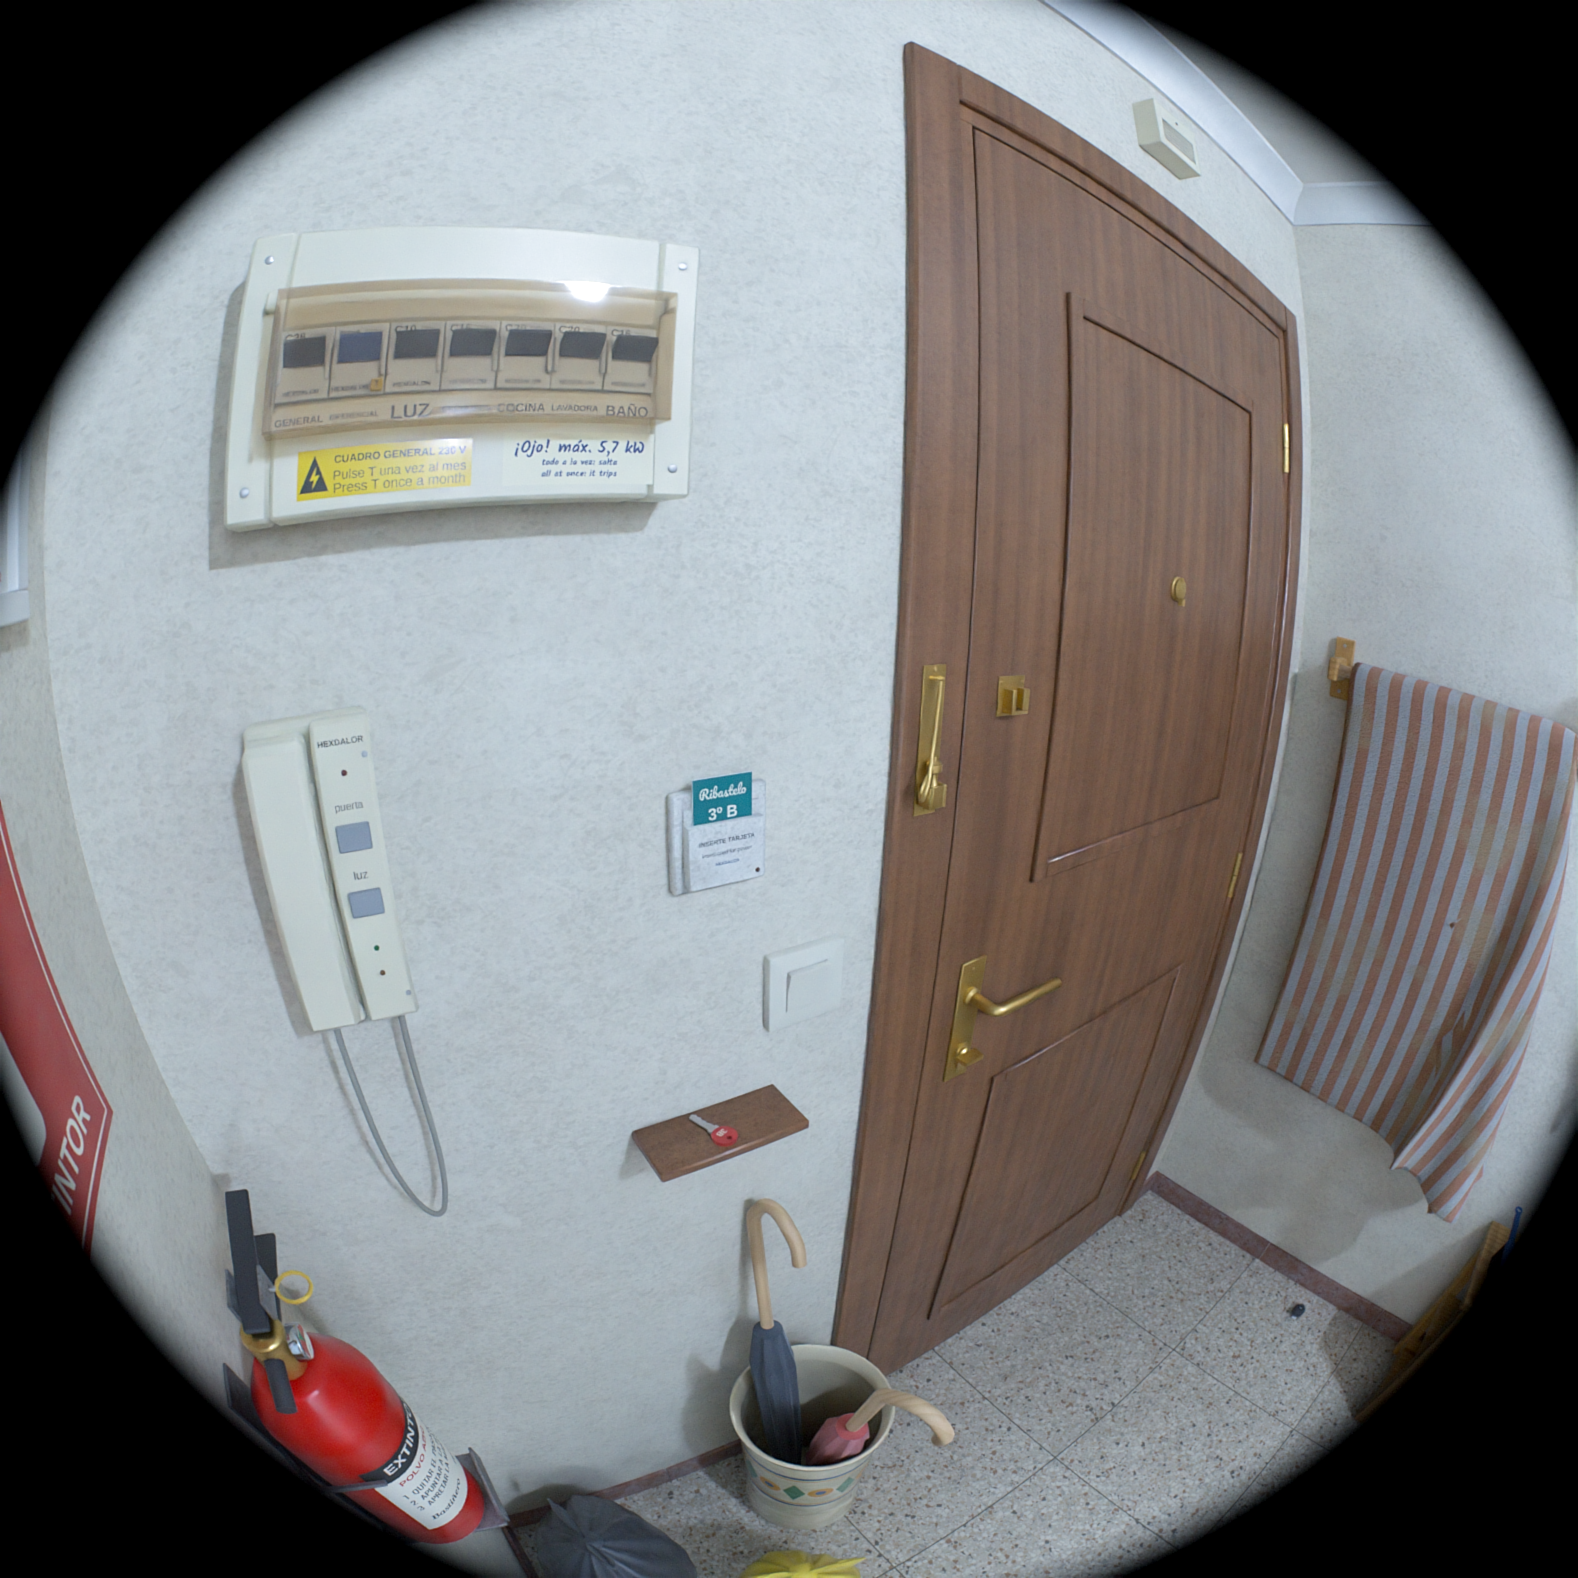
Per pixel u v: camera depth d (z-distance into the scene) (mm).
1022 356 657
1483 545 853
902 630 664
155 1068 388
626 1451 849
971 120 534
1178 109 695
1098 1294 1377
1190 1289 1335
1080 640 817
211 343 302
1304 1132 1302
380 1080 512
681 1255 758
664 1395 841
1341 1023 1154
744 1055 716
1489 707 853
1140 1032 1243
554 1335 690
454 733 485
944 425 618
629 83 376
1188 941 1246
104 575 308
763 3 387
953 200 547
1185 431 846
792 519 582
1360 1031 1113
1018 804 830
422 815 487
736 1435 1000
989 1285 1290
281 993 450
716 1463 993
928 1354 1266
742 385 523
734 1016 694
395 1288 558
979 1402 1129
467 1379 637
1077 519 752
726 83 412
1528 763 790
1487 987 856
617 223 425
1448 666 971
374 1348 556
